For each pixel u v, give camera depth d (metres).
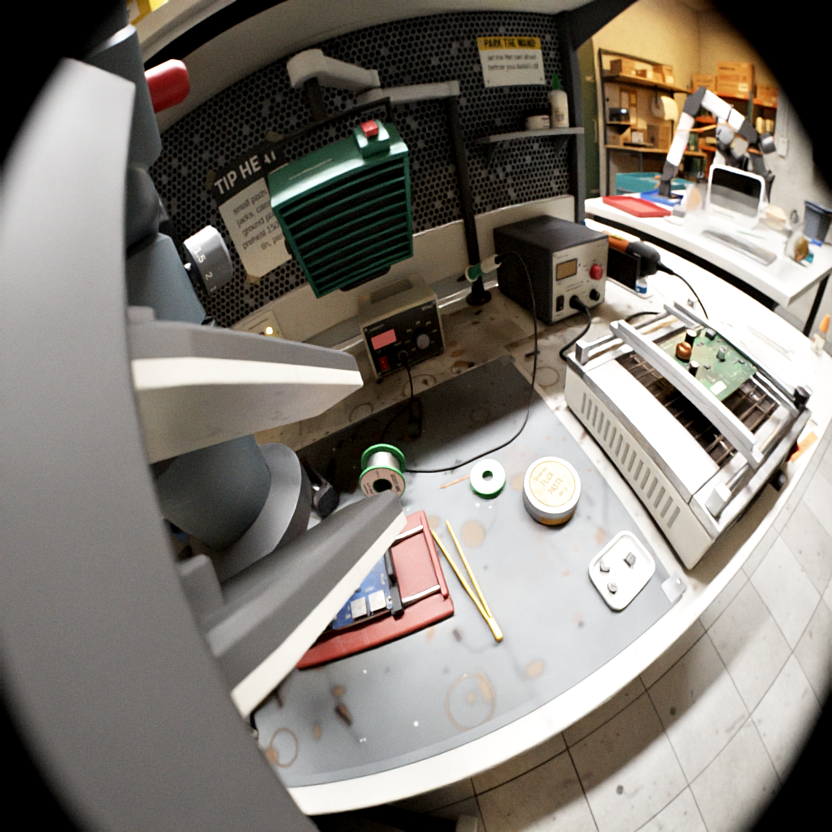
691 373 0.216
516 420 0.379
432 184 0.496
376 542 0.062
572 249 0.414
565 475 0.285
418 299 0.459
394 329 0.468
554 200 0.543
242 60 0.258
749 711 0.414
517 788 0.586
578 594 0.230
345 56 0.333
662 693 0.592
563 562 0.253
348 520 0.060
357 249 0.321
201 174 0.367
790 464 0.198
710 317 0.401
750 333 0.344
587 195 3.120
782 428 0.158
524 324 0.521
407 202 0.283
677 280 0.506
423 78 0.381
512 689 0.201
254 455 0.153
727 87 1.638
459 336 0.548
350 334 0.662
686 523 0.192
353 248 0.317
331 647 0.251
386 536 0.066
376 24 0.311
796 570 0.537
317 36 0.289
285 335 0.565
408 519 0.321
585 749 0.591
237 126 0.347
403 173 0.253
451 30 0.335
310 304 0.547
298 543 0.059
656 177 1.312
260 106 0.342
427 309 0.462
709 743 0.435
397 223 0.309
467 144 0.464
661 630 0.185
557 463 0.297
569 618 0.221
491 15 0.323
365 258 0.334
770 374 0.178
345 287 0.381
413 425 0.394
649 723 0.559
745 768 0.328
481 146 0.471
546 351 0.456
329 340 0.655
